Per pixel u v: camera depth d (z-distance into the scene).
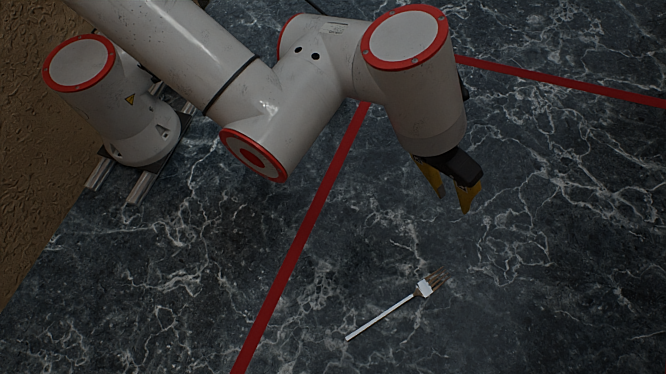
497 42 0.934
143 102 0.767
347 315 0.716
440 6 0.993
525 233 0.750
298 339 0.707
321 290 0.738
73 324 0.749
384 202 0.797
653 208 0.750
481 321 0.695
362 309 0.719
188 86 0.394
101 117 0.725
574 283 0.708
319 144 0.862
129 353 0.720
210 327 0.727
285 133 0.404
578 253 0.728
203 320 0.733
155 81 0.757
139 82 0.735
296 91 0.413
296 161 0.426
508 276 0.721
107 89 0.687
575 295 0.700
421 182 0.808
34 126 1.160
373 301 0.723
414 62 0.364
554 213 0.761
